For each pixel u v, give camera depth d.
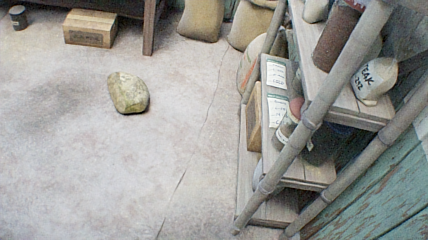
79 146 1.567
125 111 1.701
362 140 1.079
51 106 1.687
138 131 1.705
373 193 0.942
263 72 1.445
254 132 1.514
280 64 1.487
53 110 1.673
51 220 1.289
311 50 0.960
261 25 2.089
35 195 1.343
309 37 1.010
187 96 1.944
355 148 1.117
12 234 1.198
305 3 1.059
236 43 2.276
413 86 0.852
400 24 0.942
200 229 1.418
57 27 2.143
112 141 1.629
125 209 1.407
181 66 2.112
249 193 1.458
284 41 1.682
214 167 1.654
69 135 1.595
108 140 1.628
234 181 1.622
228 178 1.627
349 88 0.876
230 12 2.475
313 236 1.291
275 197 1.470
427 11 0.563
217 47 2.325
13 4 2.240
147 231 1.362
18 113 1.608
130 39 2.197
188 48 2.251
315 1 1.022
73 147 1.555
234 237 1.424
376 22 0.556
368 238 0.906
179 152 1.671
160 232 1.371
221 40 2.393
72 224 1.302
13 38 1.985
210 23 2.168
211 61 2.206
